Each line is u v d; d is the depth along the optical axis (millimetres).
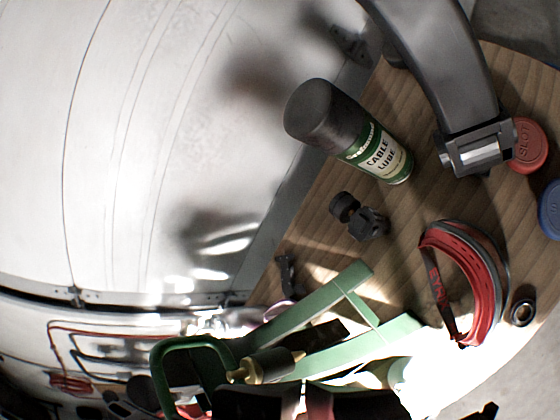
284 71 434
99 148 318
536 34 335
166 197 454
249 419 59
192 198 492
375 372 273
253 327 417
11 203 215
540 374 238
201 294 687
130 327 668
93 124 289
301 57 431
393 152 248
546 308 113
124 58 261
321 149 215
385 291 299
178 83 343
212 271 655
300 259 444
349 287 285
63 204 313
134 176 389
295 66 438
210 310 756
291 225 479
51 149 251
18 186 220
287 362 142
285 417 69
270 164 554
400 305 276
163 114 360
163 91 336
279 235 720
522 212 168
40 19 98
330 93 171
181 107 371
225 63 366
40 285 326
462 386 165
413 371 215
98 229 391
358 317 323
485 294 146
